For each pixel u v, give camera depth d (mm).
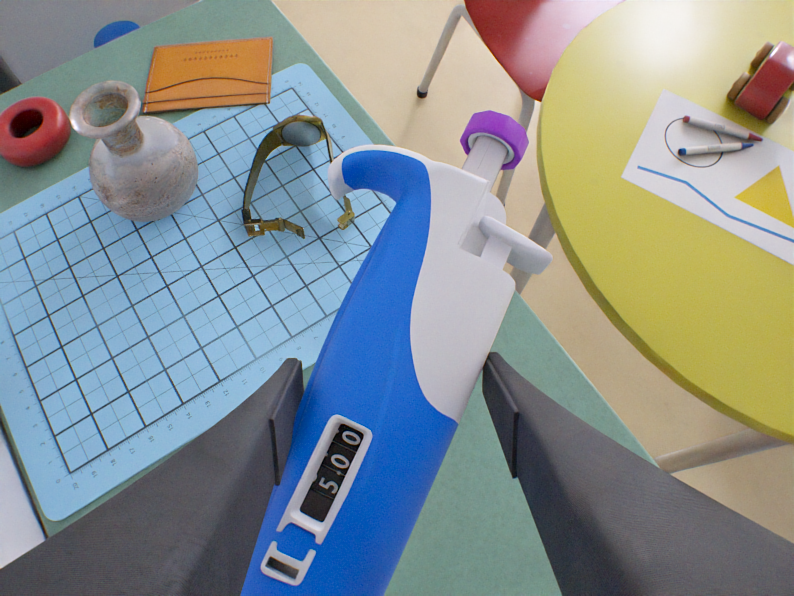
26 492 313
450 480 322
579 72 640
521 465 120
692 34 675
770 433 488
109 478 313
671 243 551
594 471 93
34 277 363
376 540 134
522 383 137
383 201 394
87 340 347
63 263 368
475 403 340
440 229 158
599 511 82
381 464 137
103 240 376
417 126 1203
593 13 937
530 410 120
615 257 542
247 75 434
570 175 580
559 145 595
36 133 389
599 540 77
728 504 903
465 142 183
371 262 157
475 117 178
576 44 659
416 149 1178
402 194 167
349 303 153
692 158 594
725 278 536
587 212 562
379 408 141
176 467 98
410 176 166
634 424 955
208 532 81
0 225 379
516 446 124
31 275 364
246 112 423
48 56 775
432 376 145
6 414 326
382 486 136
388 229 160
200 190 394
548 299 1047
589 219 559
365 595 132
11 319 351
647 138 603
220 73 435
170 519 82
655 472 92
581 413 339
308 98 430
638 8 690
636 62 650
